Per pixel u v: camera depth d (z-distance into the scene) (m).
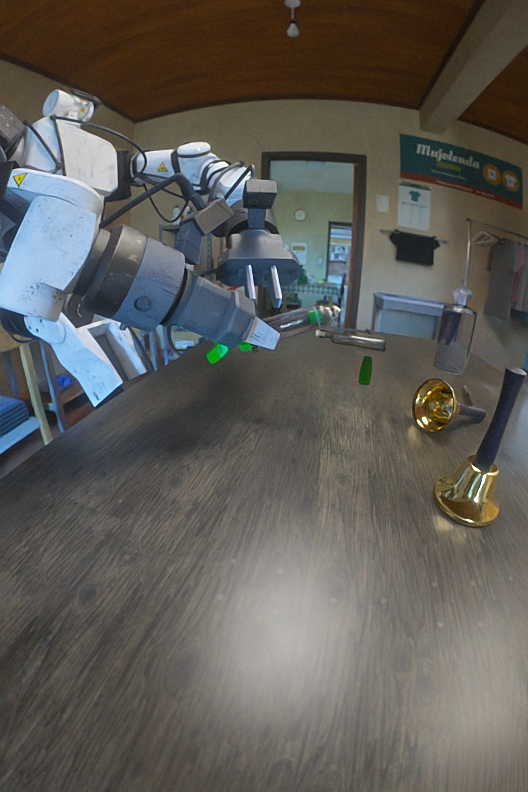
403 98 1.524
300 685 0.110
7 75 0.688
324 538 0.211
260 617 0.151
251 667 0.121
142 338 2.511
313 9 0.699
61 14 0.436
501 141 1.474
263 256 0.383
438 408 0.348
